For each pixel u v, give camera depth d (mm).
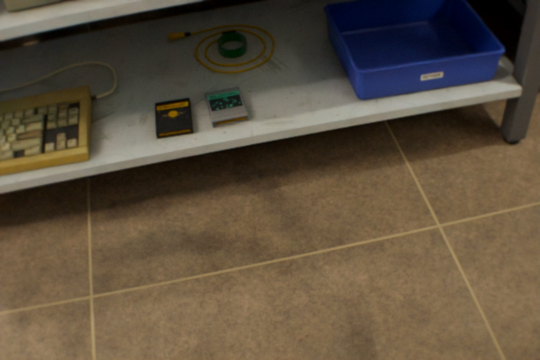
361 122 1088
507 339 931
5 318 1012
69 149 1033
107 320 1002
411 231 1091
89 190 1208
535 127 1255
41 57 1272
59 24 842
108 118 1116
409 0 1223
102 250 1103
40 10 851
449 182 1164
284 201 1157
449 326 956
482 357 914
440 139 1246
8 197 1208
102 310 1015
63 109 1095
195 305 1013
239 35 1245
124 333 983
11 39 1580
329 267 1050
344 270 1043
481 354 917
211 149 1061
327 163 1218
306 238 1095
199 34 1285
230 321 989
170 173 1225
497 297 985
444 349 929
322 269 1048
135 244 1108
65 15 835
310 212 1135
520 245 1052
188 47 1254
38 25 836
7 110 1103
